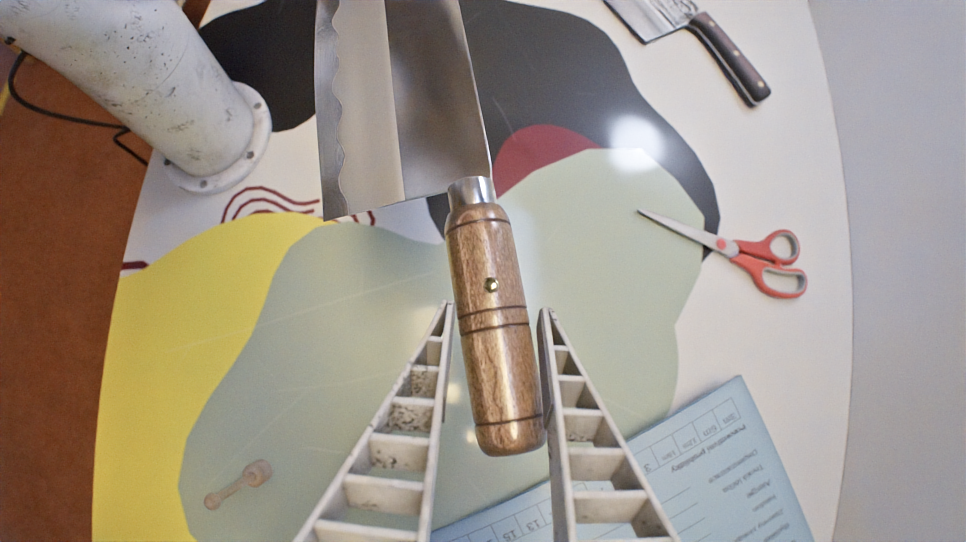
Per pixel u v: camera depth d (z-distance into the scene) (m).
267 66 0.451
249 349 0.398
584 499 0.111
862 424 0.391
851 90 0.450
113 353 0.388
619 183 0.445
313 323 0.406
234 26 0.459
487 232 0.177
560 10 0.482
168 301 0.401
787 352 0.423
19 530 0.951
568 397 0.152
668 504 0.353
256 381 0.393
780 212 0.452
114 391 0.381
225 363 0.394
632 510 0.115
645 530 0.112
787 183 0.459
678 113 0.465
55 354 1.065
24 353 1.056
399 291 0.415
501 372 0.164
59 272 1.109
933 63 0.321
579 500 0.112
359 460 0.120
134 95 0.268
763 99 0.451
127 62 0.240
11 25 0.160
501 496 0.386
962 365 0.281
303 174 0.430
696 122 0.465
